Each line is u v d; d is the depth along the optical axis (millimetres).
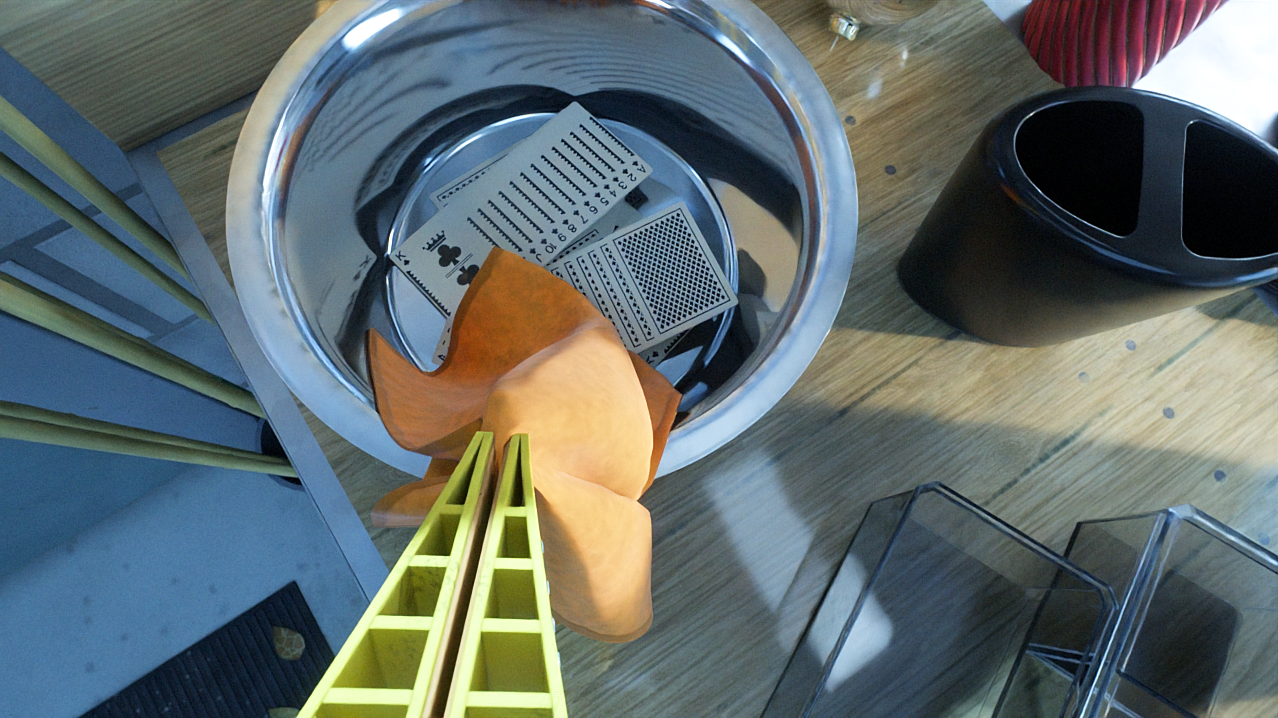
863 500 303
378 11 273
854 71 364
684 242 309
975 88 365
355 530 290
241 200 246
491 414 175
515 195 323
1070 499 307
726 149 316
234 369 631
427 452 198
